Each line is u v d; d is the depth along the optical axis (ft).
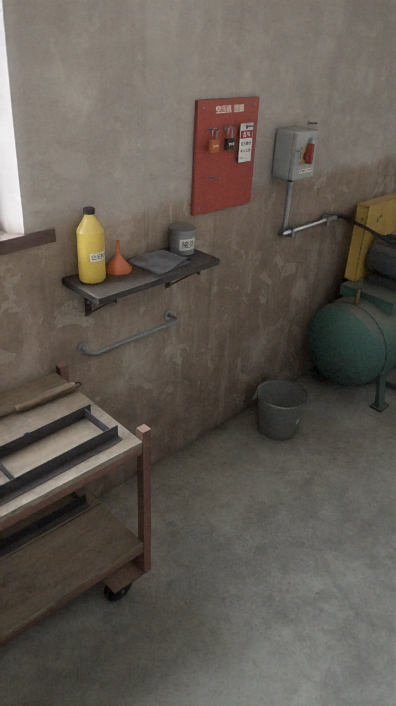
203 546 7.002
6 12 4.343
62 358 6.216
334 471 8.306
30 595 5.186
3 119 4.855
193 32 5.703
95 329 6.396
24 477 4.505
